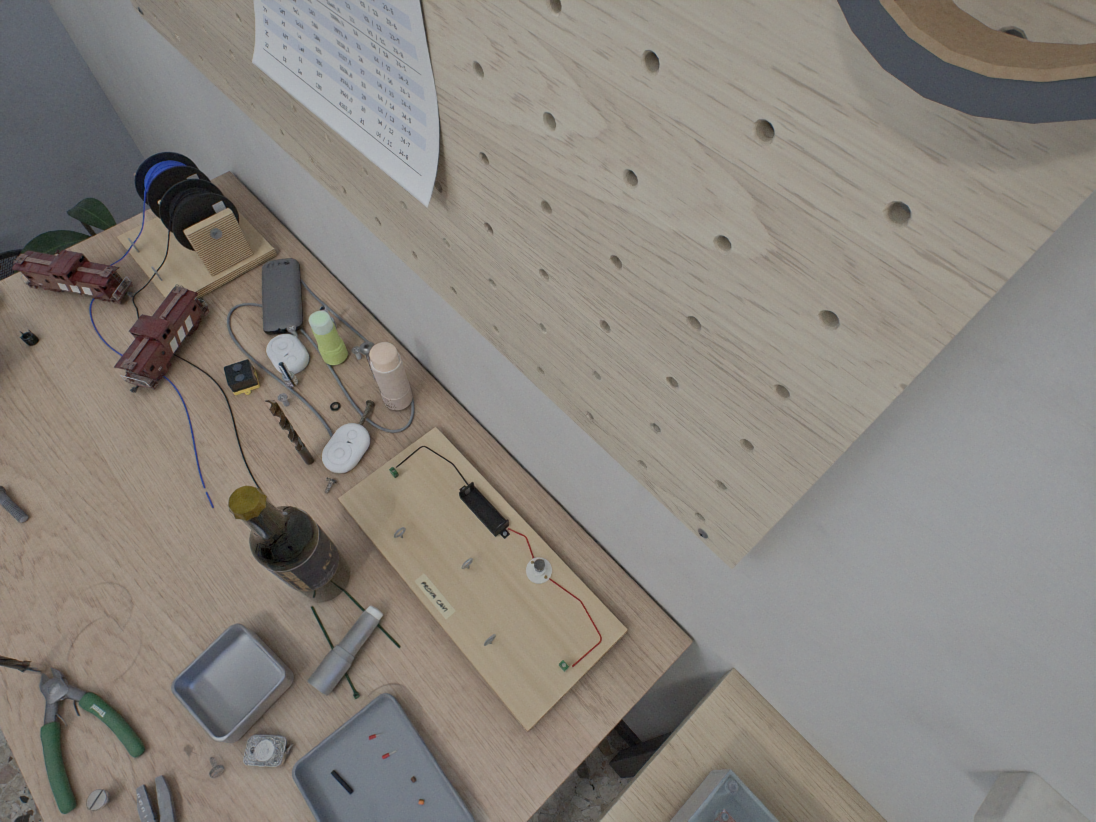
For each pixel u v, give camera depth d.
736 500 0.359
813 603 0.415
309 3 0.392
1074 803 0.334
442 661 0.608
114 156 1.568
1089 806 0.327
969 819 0.429
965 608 0.309
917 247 0.192
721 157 0.227
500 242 0.389
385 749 0.567
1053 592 0.263
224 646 0.598
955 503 0.275
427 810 0.545
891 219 0.194
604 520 0.624
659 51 0.220
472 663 0.595
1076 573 0.249
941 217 0.181
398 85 0.368
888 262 0.202
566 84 0.264
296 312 0.793
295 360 0.761
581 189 0.298
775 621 0.473
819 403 0.263
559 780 0.561
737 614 0.517
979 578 0.290
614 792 1.213
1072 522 0.237
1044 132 0.151
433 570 0.637
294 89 0.448
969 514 0.272
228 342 0.786
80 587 0.632
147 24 0.817
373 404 0.741
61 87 1.403
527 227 0.355
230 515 0.674
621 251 0.303
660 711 0.929
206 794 0.548
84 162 1.531
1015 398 0.225
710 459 0.354
